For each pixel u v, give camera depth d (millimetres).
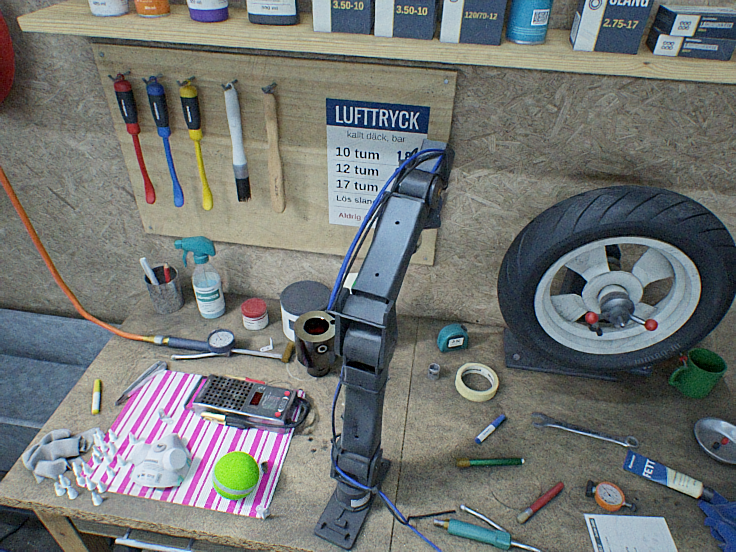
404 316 1386
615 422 1139
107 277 1485
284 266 1359
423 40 838
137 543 995
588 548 926
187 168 1201
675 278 942
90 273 1486
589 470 1046
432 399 1174
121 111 1083
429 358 1271
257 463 1035
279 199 1154
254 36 840
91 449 1053
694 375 1162
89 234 1394
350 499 935
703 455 1080
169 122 1135
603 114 1000
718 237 842
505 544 907
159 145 1174
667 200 835
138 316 1358
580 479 1030
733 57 810
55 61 1106
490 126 1048
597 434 1106
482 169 1108
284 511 964
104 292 1526
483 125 1049
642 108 983
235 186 1211
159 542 1069
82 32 879
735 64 781
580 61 789
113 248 1412
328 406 1151
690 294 920
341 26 853
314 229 1252
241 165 1115
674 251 870
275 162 1104
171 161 1143
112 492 983
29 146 1250
